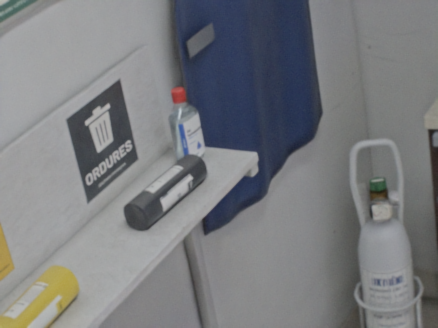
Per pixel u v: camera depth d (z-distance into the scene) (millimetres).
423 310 3076
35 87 1718
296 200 2601
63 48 1771
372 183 2541
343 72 2777
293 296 2641
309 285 2719
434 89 2787
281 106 2411
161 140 2020
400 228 2586
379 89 2880
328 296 2833
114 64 1900
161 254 1716
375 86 2883
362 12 2791
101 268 1698
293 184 2578
